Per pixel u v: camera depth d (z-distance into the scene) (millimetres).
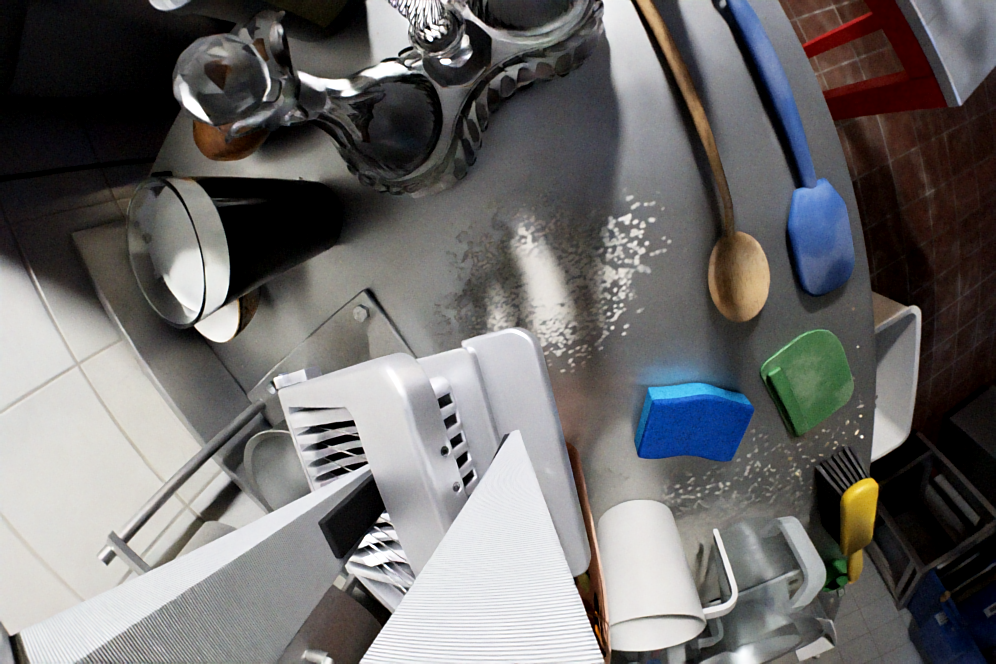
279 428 242
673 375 288
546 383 92
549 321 280
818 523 361
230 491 317
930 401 1124
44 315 171
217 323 286
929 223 795
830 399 271
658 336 273
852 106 247
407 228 259
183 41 248
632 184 224
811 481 326
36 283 165
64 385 181
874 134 728
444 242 261
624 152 215
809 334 247
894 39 136
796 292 237
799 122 170
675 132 202
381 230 262
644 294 259
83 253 212
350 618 168
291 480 325
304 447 119
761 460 319
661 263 247
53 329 179
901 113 655
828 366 257
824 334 245
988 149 559
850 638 1004
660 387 290
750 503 351
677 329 268
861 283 221
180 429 291
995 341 888
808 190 192
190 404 299
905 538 901
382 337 300
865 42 582
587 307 271
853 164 800
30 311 156
